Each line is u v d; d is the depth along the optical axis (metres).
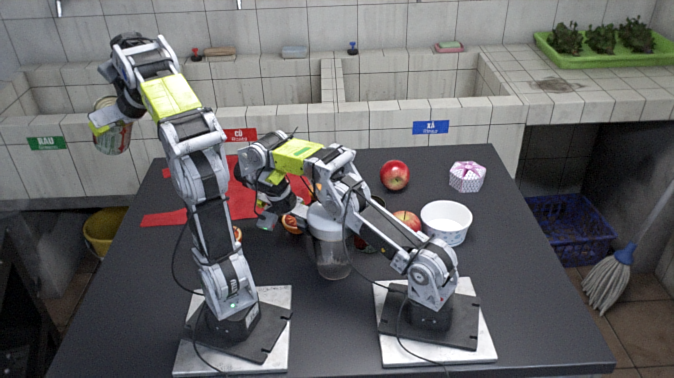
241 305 0.916
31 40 2.059
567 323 0.970
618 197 2.219
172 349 0.949
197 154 0.782
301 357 0.925
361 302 1.030
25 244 1.963
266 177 1.047
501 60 1.971
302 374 0.896
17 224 1.907
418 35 2.093
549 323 0.971
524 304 1.012
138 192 1.379
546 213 2.504
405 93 2.144
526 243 1.160
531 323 0.972
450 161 1.458
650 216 1.793
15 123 1.653
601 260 2.181
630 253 1.876
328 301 1.035
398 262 0.903
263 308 0.996
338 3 2.012
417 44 2.115
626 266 1.890
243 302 0.921
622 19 2.079
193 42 2.083
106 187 1.789
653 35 2.038
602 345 0.926
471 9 2.040
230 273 0.873
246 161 1.038
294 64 2.058
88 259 2.330
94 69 2.046
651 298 2.033
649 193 2.000
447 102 1.680
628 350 1.836
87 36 2.056
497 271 1.090
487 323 0.976
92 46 2.080
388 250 0.913
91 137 1.676
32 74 2.050
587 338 0.940
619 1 2.038
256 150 0.999
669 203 1.940
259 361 0.895
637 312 1.978
